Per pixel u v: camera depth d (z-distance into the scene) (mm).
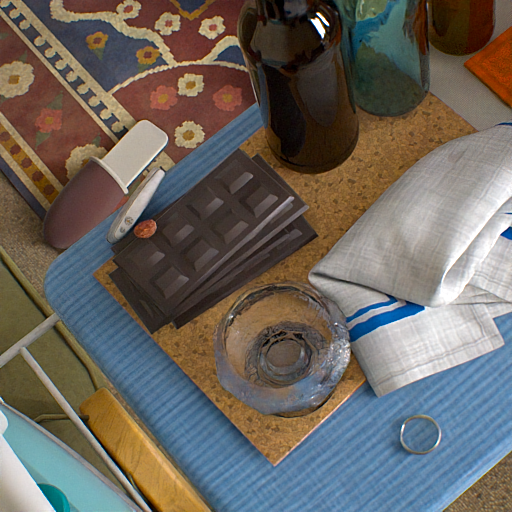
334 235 955
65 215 1977
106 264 975
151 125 2056
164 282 902
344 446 889
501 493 1736
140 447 1218
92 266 981
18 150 2097
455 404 889
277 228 920
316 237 948
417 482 869
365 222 930
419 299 896
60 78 2145
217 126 2054
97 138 2081
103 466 1211
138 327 953
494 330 906
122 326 956
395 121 988
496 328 906
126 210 952
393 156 975
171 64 2120
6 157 2095
